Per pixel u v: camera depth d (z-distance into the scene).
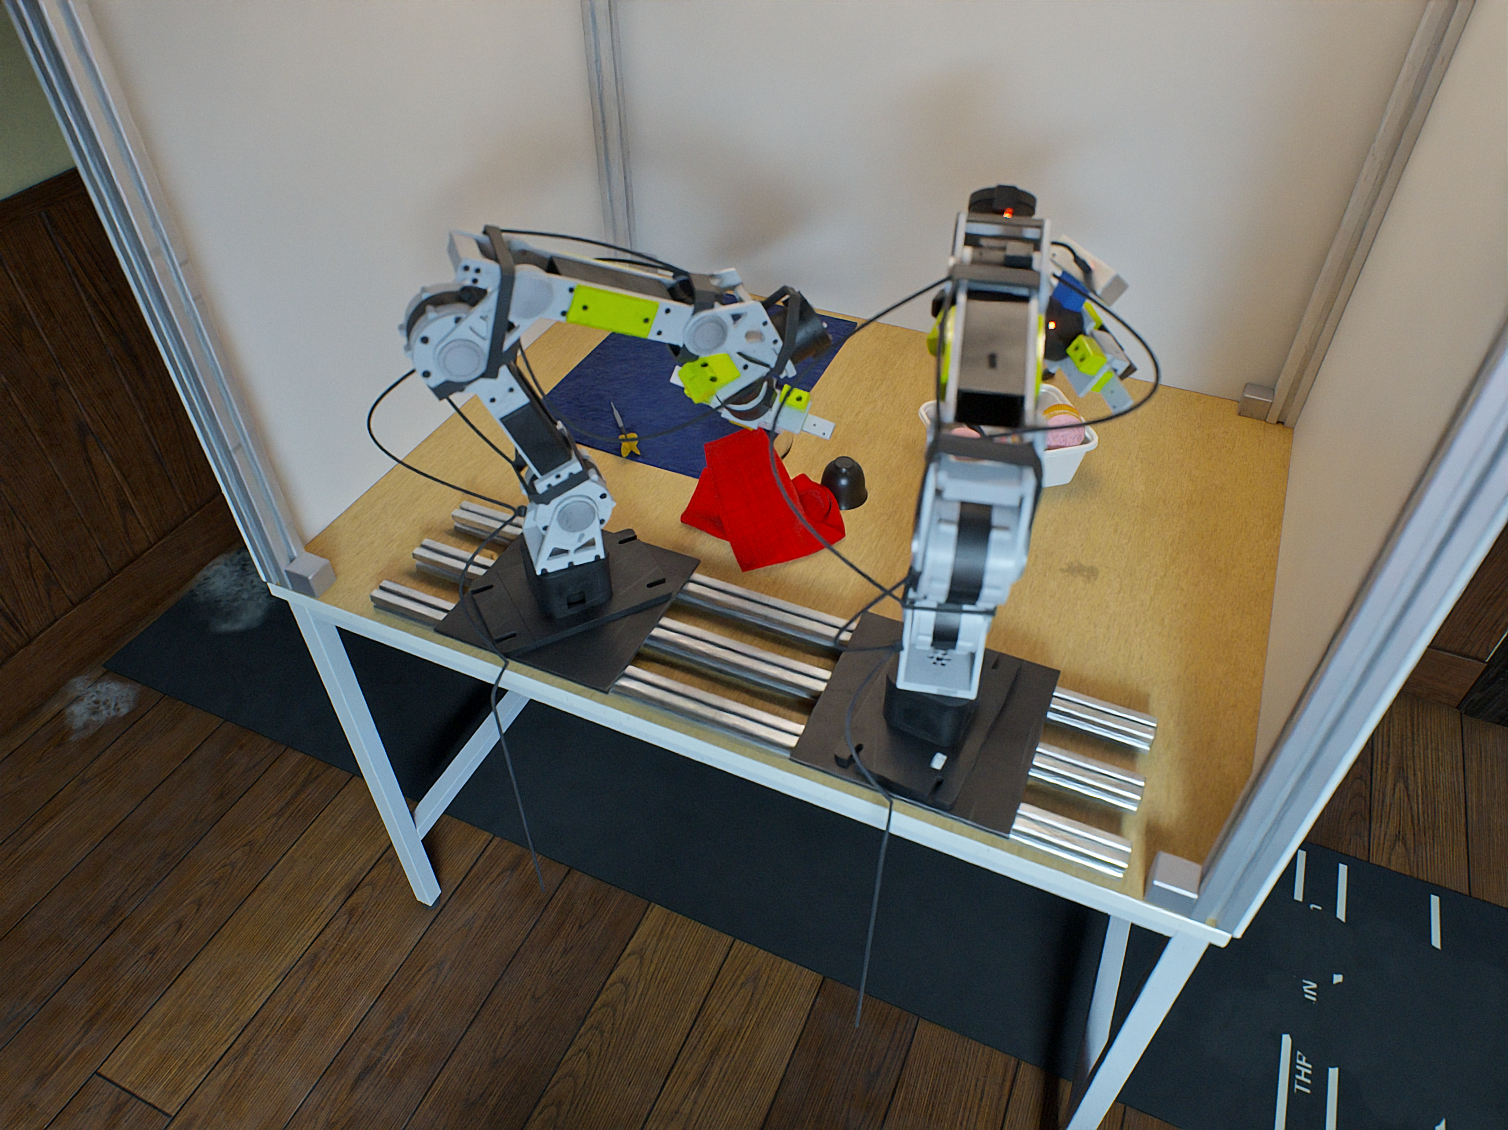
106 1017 1.723
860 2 1.453
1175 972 1.058
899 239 1.652
